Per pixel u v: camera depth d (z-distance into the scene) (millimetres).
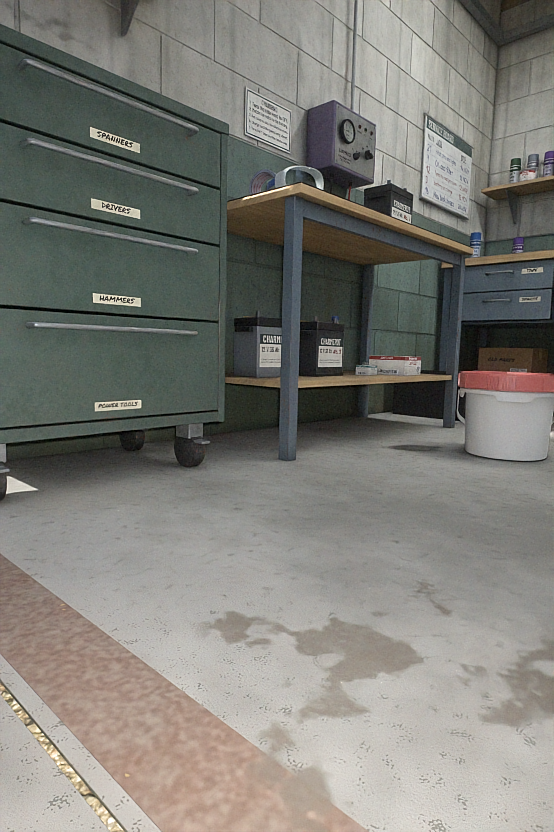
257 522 1012
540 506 1168
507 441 1654
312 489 1264
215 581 750
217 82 1901
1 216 1005
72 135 1087
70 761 419
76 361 1141
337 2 2328
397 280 2916
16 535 912
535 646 602
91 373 1169
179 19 1763
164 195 1259
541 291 2837
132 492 1199
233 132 1976
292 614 662
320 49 2278
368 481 1357
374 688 520
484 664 565
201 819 370
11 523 972
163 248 1272
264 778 407
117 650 573
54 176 1069
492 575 794
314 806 382
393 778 410
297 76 2196
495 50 3522
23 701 488
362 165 2327
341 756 431
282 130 2151
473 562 843
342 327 2031
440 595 724
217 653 573
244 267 2083
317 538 933
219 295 1417
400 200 2137
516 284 2922
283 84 2139
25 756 423
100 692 503
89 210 1129
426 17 2866
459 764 426
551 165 3308
